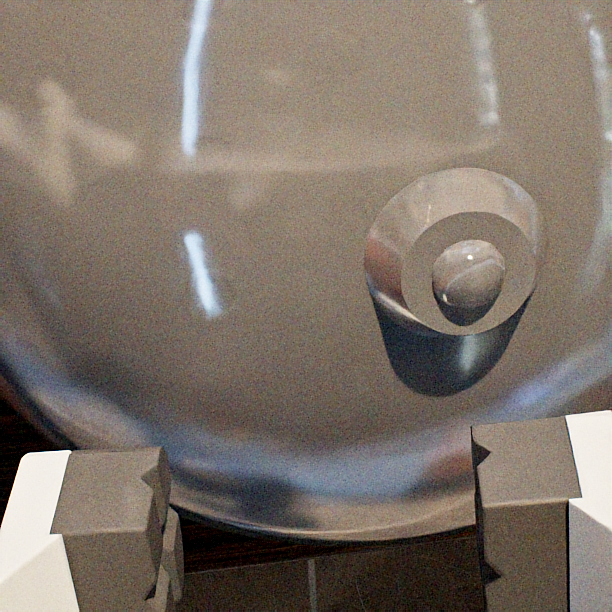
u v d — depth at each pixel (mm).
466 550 1512
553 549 153
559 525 152
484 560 161
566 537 152
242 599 1498
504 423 163
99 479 161
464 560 1517
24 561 149
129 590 157
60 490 160
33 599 151
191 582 1482
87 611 158
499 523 152
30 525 155
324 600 1513
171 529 170
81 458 165
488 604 157
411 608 1532
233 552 380
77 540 154
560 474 154
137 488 159
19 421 357
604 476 152
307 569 1494
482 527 153
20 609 149
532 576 155
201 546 378
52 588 153
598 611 151
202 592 1488
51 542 152
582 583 152
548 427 161
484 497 152
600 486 151
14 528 155
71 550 154
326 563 1495
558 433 160
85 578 156
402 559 1506
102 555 155
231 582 1488
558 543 153
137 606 158
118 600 157
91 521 155
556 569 154
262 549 381
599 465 154
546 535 152
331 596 1512
